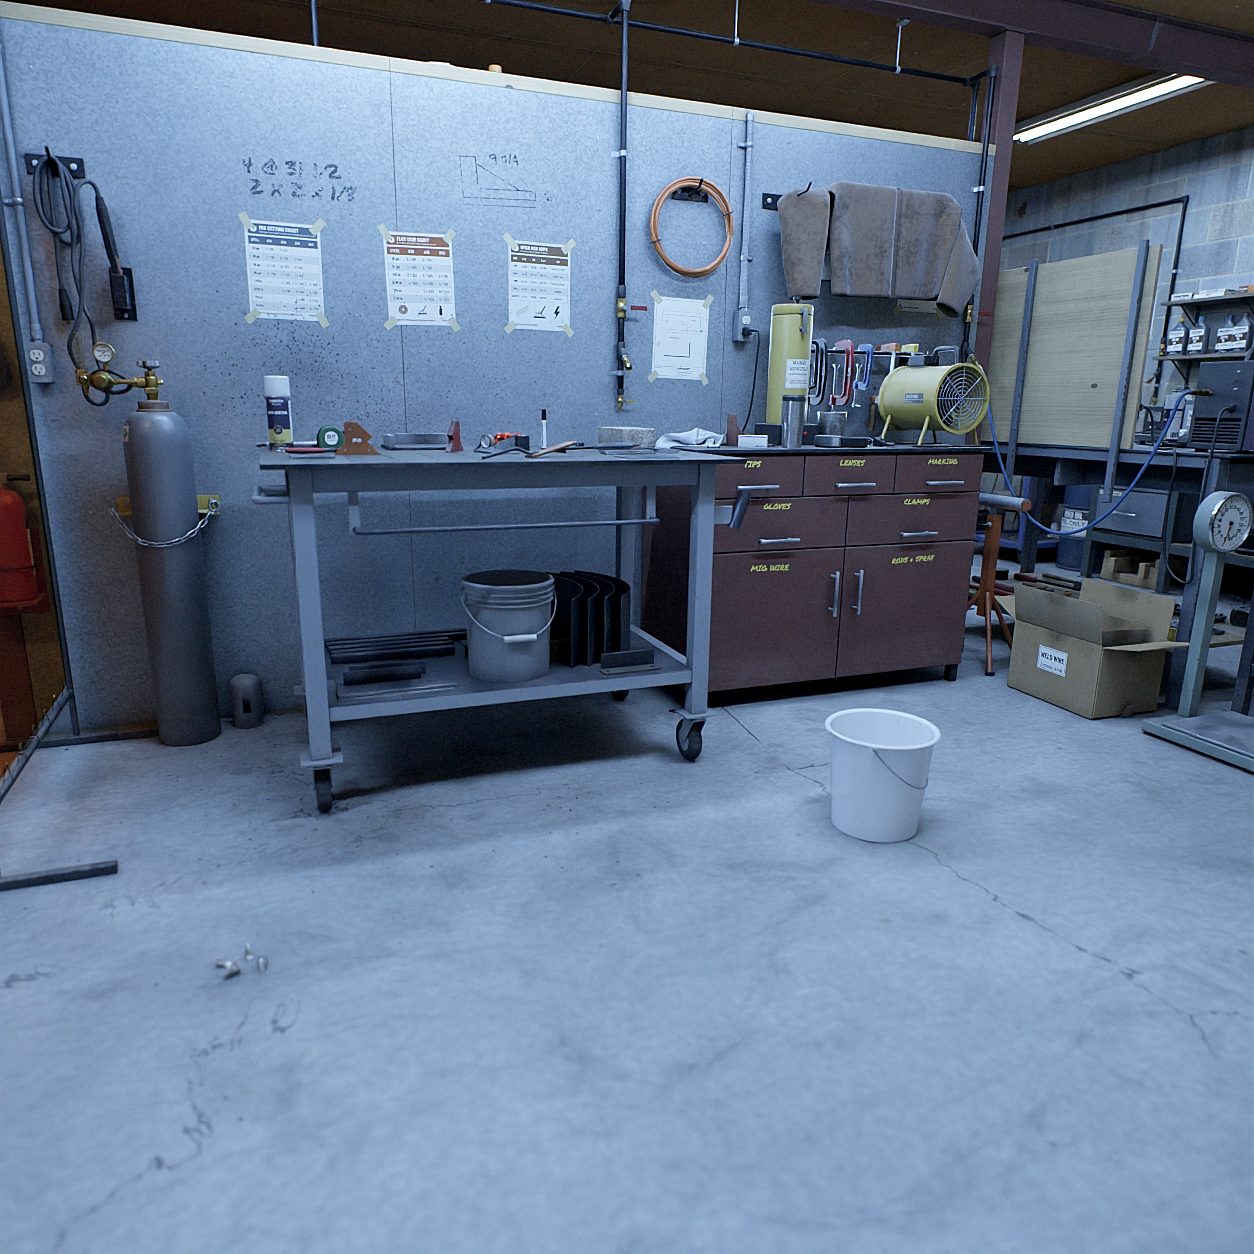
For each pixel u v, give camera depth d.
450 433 2.526
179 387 2.711
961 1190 1.224
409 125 2.770
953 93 4.633
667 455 2.454
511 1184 1.224
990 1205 1.201
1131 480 3.472
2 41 2.375
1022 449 3.744
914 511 3.218
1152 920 1.877
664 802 2.403
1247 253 5.165
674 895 1.949
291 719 2.989
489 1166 1.253
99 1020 1.536
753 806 2.386
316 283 2.779
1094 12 3.606
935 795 2.468
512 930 1.812
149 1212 1.175
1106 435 3.352
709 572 2.510
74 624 2.759
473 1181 1.228
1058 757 2.748
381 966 1.692
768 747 2.798
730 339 3.320
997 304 3.797
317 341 2.819
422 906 1.894
